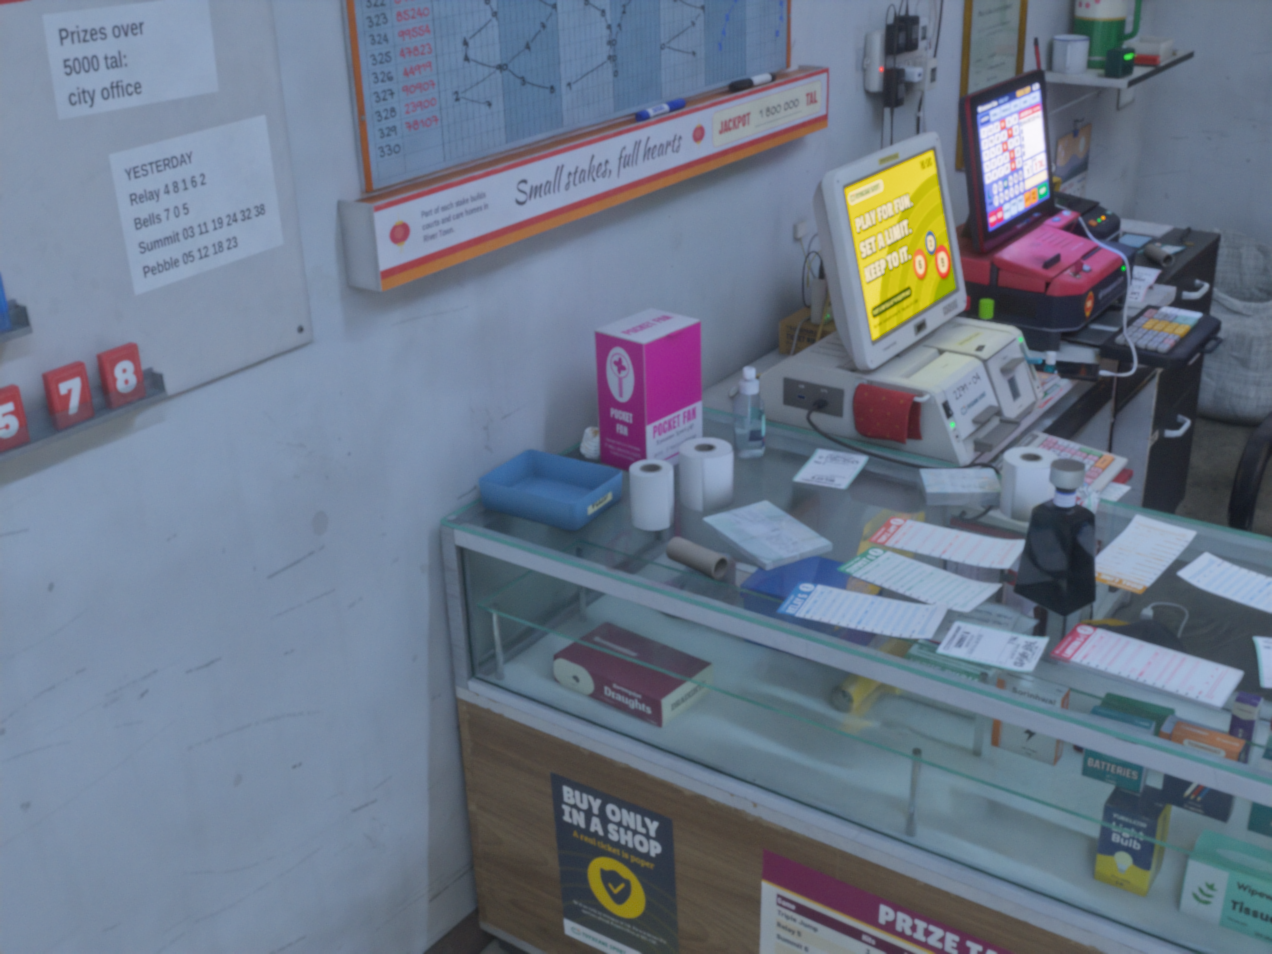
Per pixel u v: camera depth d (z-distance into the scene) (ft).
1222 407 13.622
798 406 7.384
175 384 5.209
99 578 5.156
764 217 8.462
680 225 7.750
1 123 4.427
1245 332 13.220
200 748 5.739
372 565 6.341
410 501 6.455
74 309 4.793
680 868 6.440
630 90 7.070
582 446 7.108
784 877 6.071
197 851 5.847
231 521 5.613
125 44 4.721
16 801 5.064
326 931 6.629
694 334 6.848
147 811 5.580
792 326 8.637
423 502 6.529
